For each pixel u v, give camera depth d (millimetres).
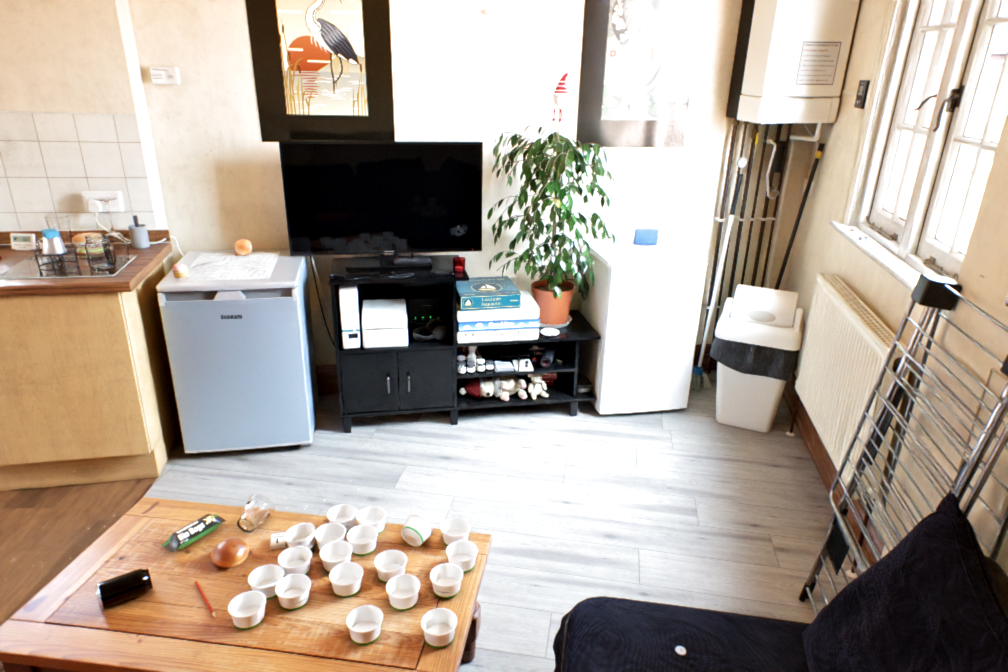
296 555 1921
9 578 2451
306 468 3112
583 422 3564
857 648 1500
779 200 3896
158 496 2900
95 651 1641
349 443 3319
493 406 3493
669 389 3608
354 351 3246
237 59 3129
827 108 3380
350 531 1984
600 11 3342
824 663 1550
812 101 3353
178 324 2898
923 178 2457
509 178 3377
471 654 2129
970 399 1866
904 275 2387
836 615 1633
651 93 3531
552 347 3632
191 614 1746
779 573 2549
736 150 3738
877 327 2507
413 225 3329
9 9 2774
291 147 3097
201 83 3137
